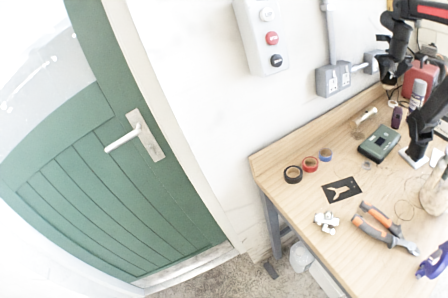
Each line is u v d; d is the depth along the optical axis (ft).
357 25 1.398
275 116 1.553
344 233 1.024
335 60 1.410
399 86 2.127
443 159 0.659
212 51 1.063
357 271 0.796
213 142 1.421
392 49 1.087
